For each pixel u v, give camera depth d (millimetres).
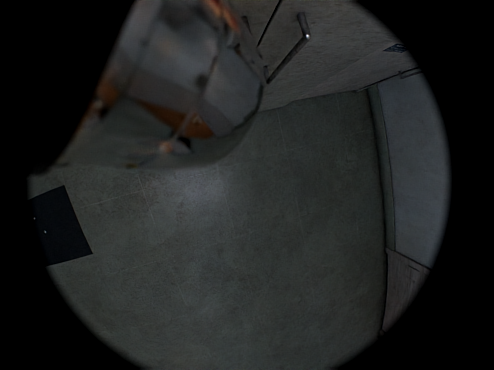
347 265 1226
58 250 887
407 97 865
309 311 1217
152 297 1013
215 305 1086
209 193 1004
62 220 878
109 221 928
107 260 946
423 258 962
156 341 1048
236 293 1100
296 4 194
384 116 1049
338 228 1174
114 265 956
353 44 334
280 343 1212
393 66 628
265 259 1107
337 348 1335
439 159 776
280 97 698
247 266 1092
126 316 998
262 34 257
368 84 930
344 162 1128
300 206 1108
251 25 223
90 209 904
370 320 1361
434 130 766
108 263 949
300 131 1055
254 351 1182
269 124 1020
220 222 1033
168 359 1078
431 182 852
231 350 1148
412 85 810
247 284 1106
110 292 967
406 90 856
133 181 930
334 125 1089
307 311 1214
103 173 898
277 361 1234
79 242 906
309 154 1081
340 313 1276
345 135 1109
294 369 1282
